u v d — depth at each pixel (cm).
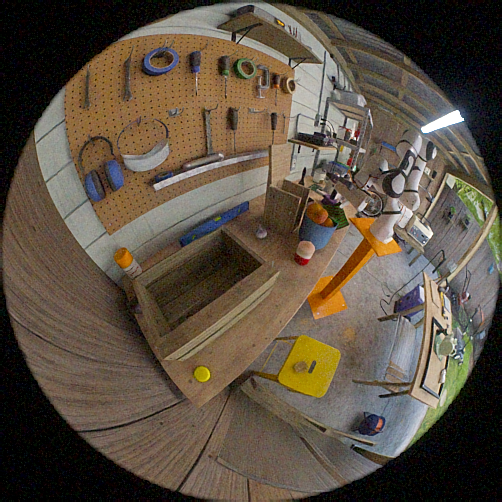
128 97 16.0
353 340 112.3
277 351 110.9
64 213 20.3
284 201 60.2
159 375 31.7
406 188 45.5
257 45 20.7
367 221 84.8
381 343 104.2
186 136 40.3
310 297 144.9
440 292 56.4
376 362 91.3
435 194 124.1
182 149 42.8
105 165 22.5
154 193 45.2
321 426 39.9
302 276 57.9
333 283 125.0
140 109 22.0
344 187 55.4
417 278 159.6
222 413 38.1
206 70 23.8
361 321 125.0
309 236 60.8
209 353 37.9
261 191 99.0
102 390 8.6
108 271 45.0
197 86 27.7
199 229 65.9
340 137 99.8
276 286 54.7
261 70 33.6
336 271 169.1
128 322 40.0
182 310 45.5
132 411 10.4
